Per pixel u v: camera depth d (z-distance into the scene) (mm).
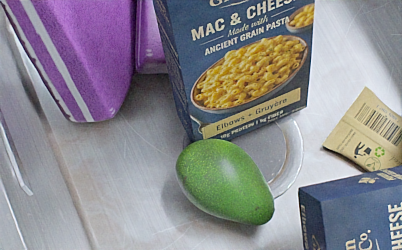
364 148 607
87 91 578
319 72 646
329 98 638
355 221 495
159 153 625
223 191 559
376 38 655
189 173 565
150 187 616
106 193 615
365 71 645
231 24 488
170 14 456
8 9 550
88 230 604
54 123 635
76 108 595
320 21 662
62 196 554
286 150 624
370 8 665
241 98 568
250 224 579
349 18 662
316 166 619
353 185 513
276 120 632
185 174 567
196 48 494
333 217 492
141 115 636
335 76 644
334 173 617
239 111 583
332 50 652
